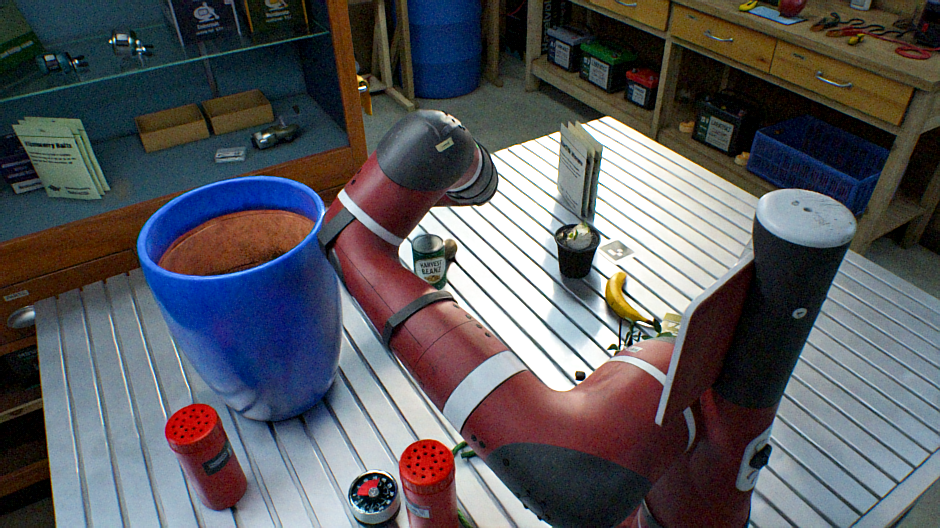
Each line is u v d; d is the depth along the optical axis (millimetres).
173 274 865
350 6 3980
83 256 1487
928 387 1153
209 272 1127
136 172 1634
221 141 1761
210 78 1837
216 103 1868
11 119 1632
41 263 1444
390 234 785
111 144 1763
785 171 2704
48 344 1278
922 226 2706
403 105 3967
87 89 1689
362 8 4027
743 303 581
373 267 751
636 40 3904
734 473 704
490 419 653
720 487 723
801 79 2402
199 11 1521
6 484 1709
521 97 4081
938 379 1167
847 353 1225
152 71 1750
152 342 1279
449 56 3889
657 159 1837
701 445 708
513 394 660
